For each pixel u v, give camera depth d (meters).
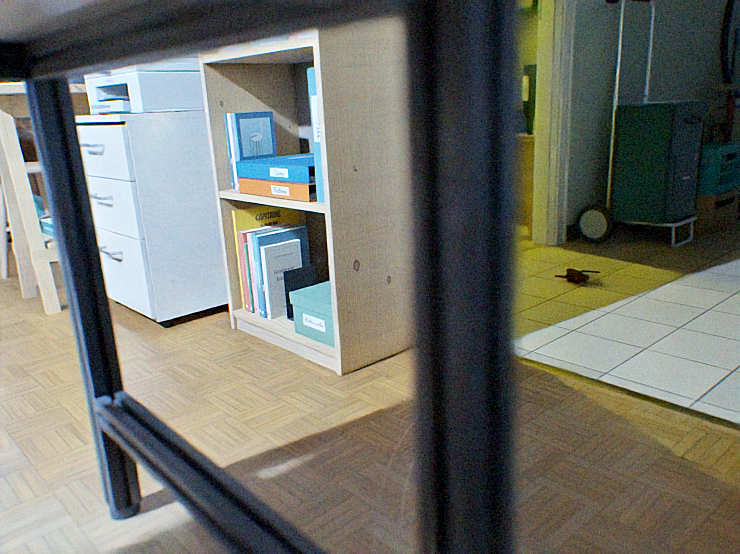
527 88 2.762
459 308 0.340
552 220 2.694
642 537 0.932
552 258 2.510
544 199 2.686
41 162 0.892
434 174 0.342
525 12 4.551
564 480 1.074
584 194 2.823
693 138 2.553
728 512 0.979
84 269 0.929
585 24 2.590
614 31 2.750
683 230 2.827
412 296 0.367
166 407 1.414
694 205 2.769
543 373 1.484
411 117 0.336
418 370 0.377
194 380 1.547
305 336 1.632
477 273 0.336
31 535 1.011
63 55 0.755
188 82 1.852
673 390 1.372
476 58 0.306
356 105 1.411
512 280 0.358
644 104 2.464
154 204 1.829
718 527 0.947
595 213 2.680
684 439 1.182
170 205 1.862
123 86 2.052
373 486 1.082
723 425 1.222
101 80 1.943
